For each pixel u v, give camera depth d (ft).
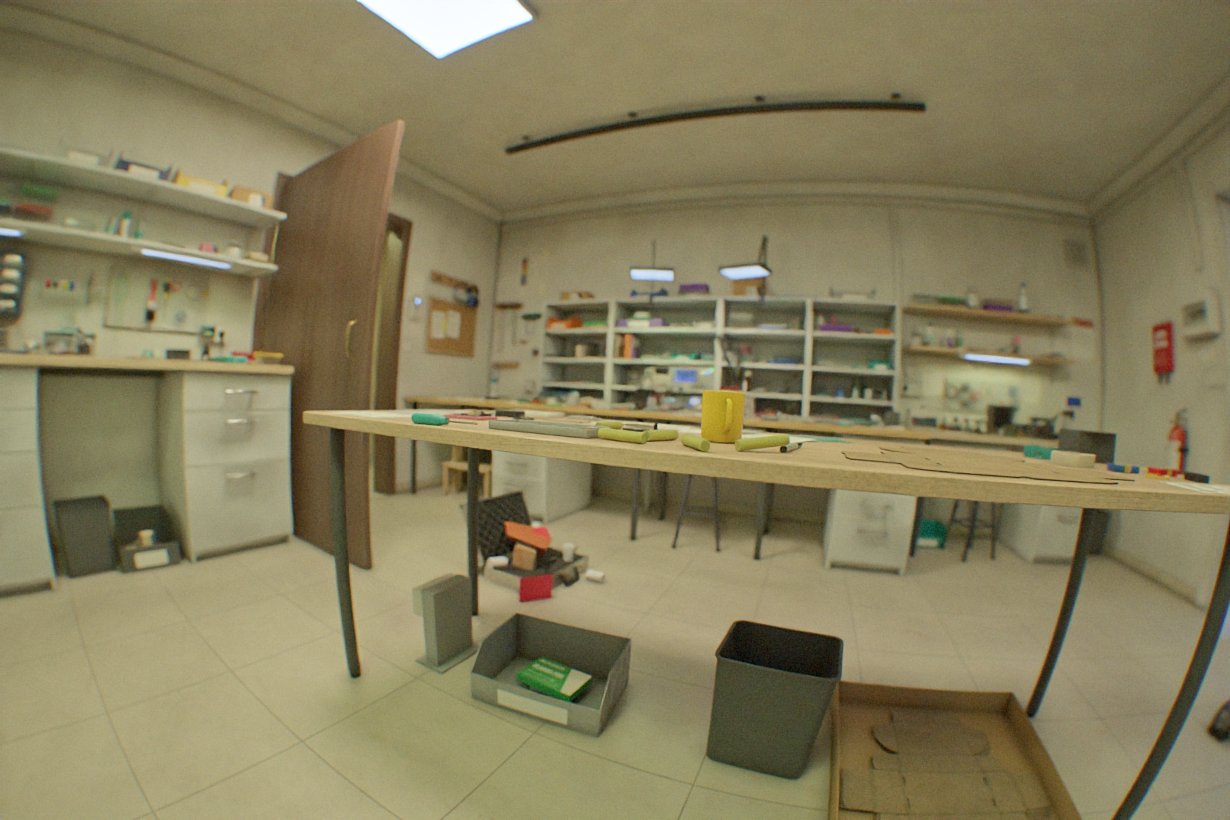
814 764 2.752
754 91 6.747
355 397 6.006
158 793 1.519
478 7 4.858
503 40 5.774
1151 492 1.114
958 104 5.525
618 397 11.671
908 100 5.910
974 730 2.665
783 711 2.645
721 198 11.029
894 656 4.219
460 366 12.951
